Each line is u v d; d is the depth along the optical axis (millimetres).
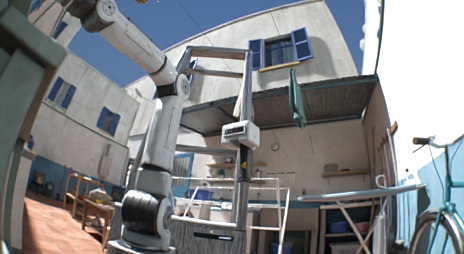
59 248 971
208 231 539
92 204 1916
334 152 3136
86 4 233
